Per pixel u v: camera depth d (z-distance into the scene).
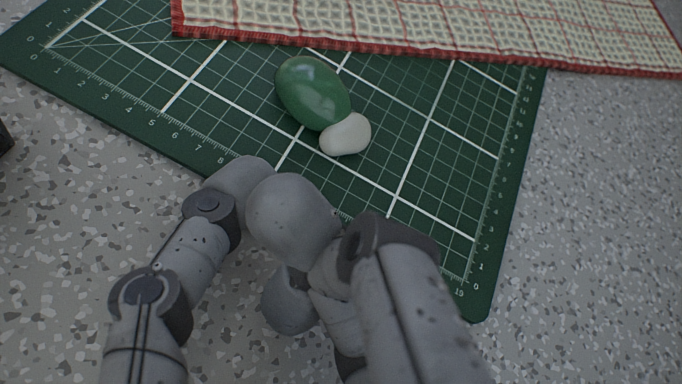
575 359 0.191
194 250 0.125
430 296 0.082
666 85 0.307
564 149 0.247
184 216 0.134
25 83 0.169
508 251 0.205
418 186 0.201
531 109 0.248
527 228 0.214
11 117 0.162
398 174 0.200
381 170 0.198
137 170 0.168
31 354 0.134
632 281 0.220
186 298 0.120
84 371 0.136
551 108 0.258
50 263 0.146
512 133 0.235
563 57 0.274
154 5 0.199
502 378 0.177
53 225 0.151
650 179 0.258
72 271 0.146
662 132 0.282
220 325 0.153
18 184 0.153
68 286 0.144
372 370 0.077
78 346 0.138
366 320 0.083
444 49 0.242
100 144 0.167
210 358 0.148
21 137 0.160
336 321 0.125
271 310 0.138
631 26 0.320
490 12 0.269
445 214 0.199
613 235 0.230
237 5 0.210
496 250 0.199
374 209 0.189
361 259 0.096
